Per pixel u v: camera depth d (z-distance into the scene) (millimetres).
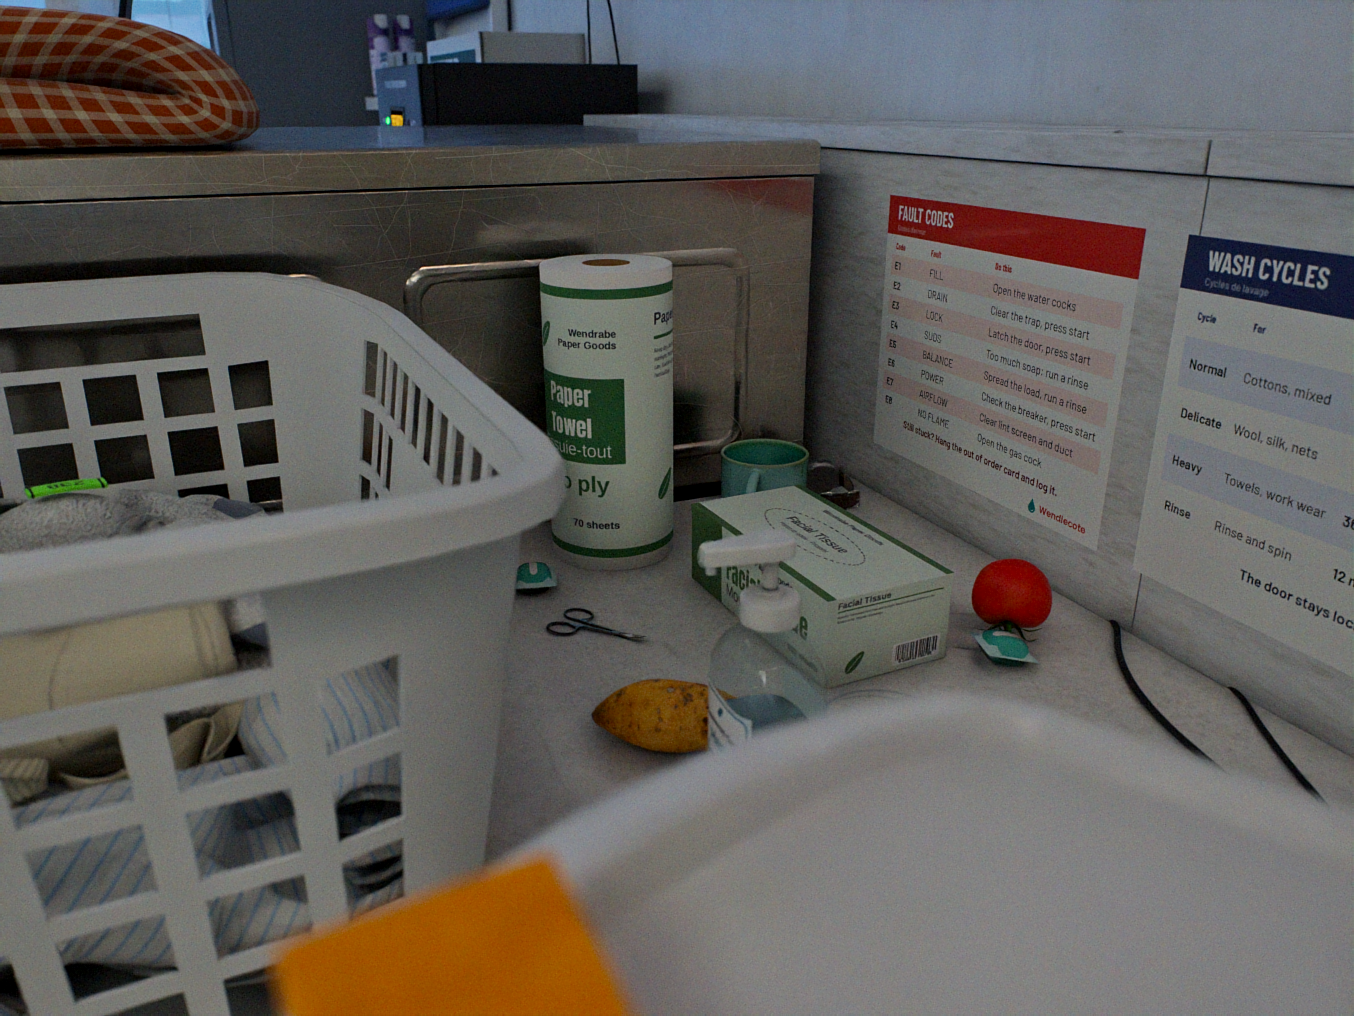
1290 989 158
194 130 880
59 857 468
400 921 129
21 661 524
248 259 942
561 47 2430
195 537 347
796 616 574
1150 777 208
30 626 329
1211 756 720
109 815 394
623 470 970
